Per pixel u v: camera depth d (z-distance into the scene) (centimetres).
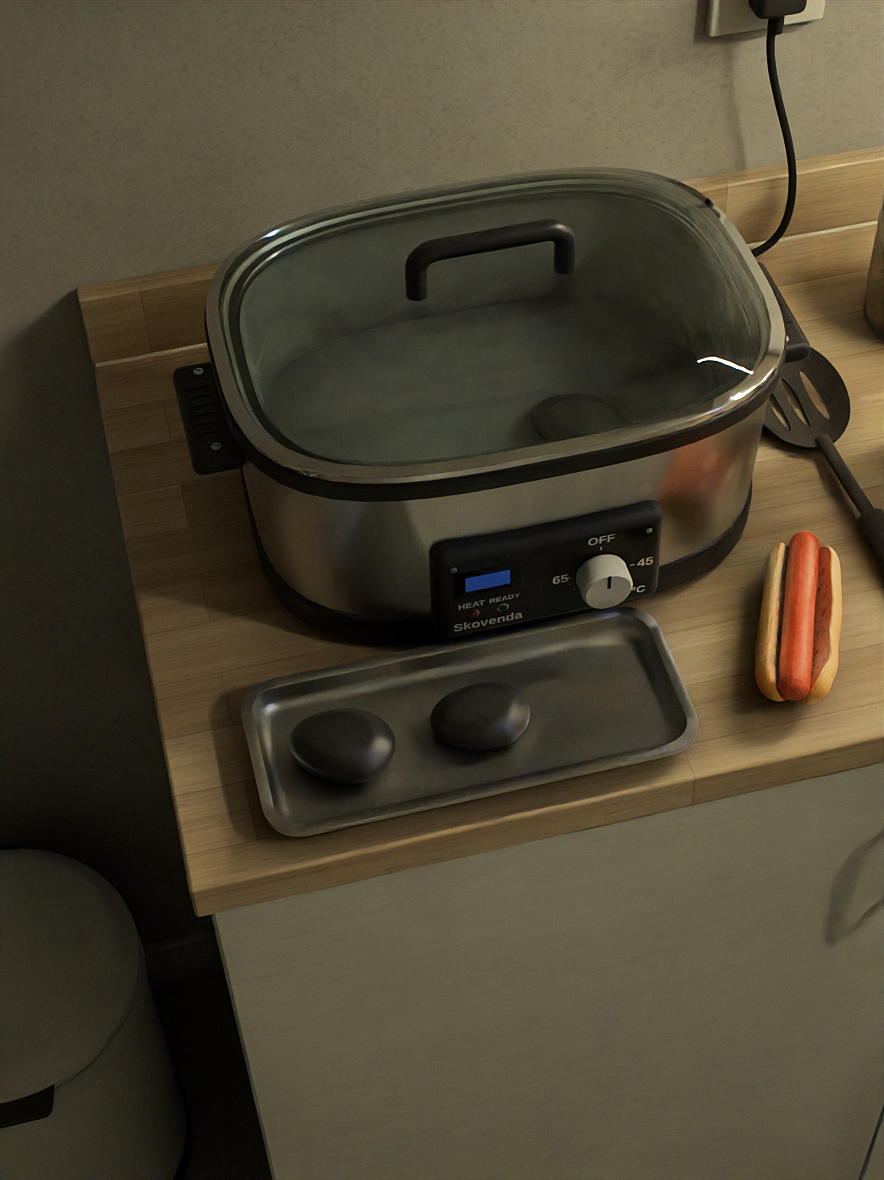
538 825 106.8
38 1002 154.3
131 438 127.1
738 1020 133.8
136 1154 170.5
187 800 107.1
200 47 117.7
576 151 131.0
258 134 123.5
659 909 119.1
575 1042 130.0
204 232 128.3
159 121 121.0
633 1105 140.1
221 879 103.5
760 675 108.1
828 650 109.2
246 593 117.5
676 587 116.9
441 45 122.0
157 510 122.5
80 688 160.4
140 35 116.1
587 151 131.2
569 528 107.2
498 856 109.7
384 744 106.7
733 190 134.7
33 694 159.4
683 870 116.2
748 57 128.7
